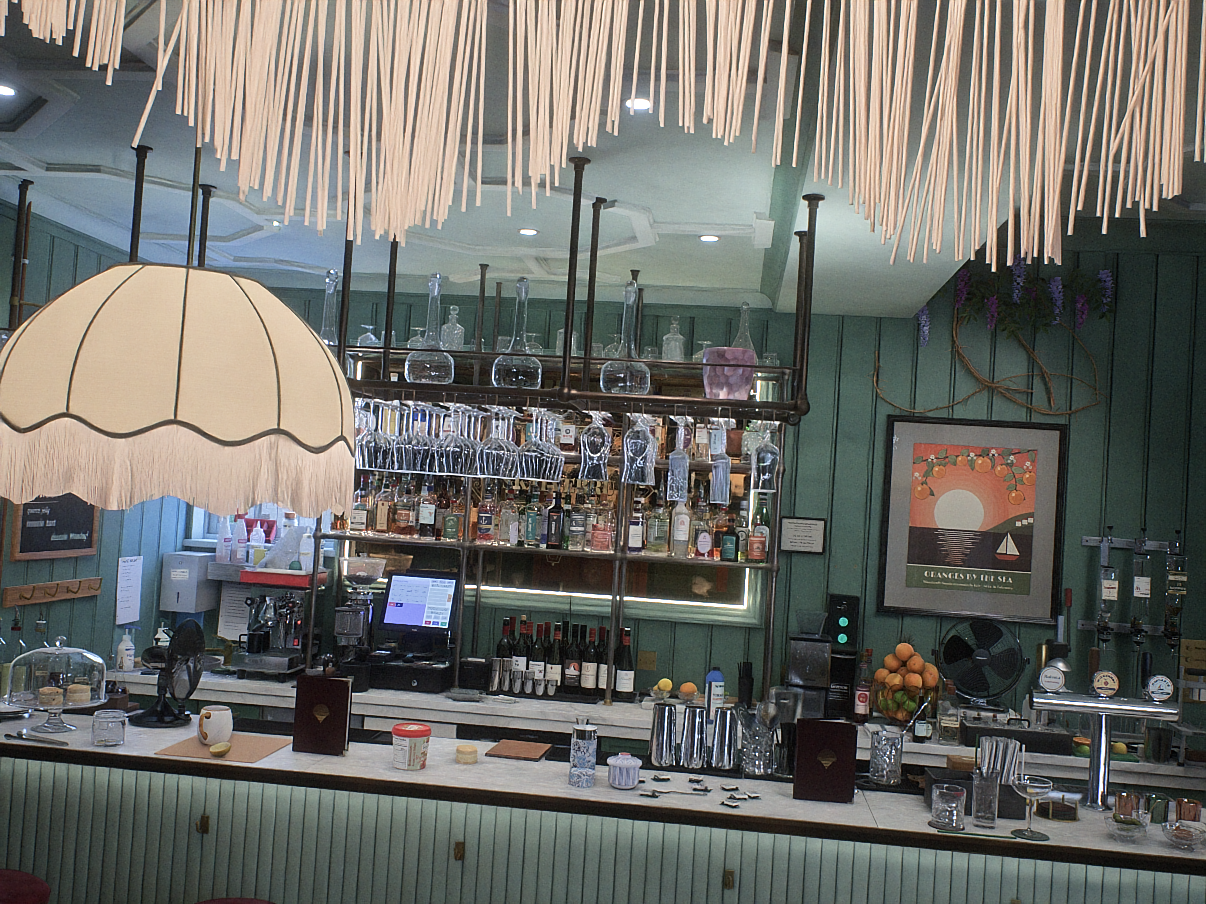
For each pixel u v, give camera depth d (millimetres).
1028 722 4692
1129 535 5283
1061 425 5314
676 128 3166
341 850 3266
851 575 5428
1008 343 5381
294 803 3287
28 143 3737
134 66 2915
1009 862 3044
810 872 3105
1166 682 3362
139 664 5312
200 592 5609
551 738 4917
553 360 5208
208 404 2010
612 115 330
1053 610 5290
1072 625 5298
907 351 5436
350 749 3535
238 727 3685
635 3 2381
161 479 1971
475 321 5703
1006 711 5026
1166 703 3363
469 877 3218
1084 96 293
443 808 3234
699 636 5504
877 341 5455
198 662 3741
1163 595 5255
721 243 4535
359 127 323
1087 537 5289
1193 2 2017
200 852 3319
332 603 5731
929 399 5415
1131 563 5277
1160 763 4596
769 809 3151
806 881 3106
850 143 317
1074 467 5324
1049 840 3022
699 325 5560
